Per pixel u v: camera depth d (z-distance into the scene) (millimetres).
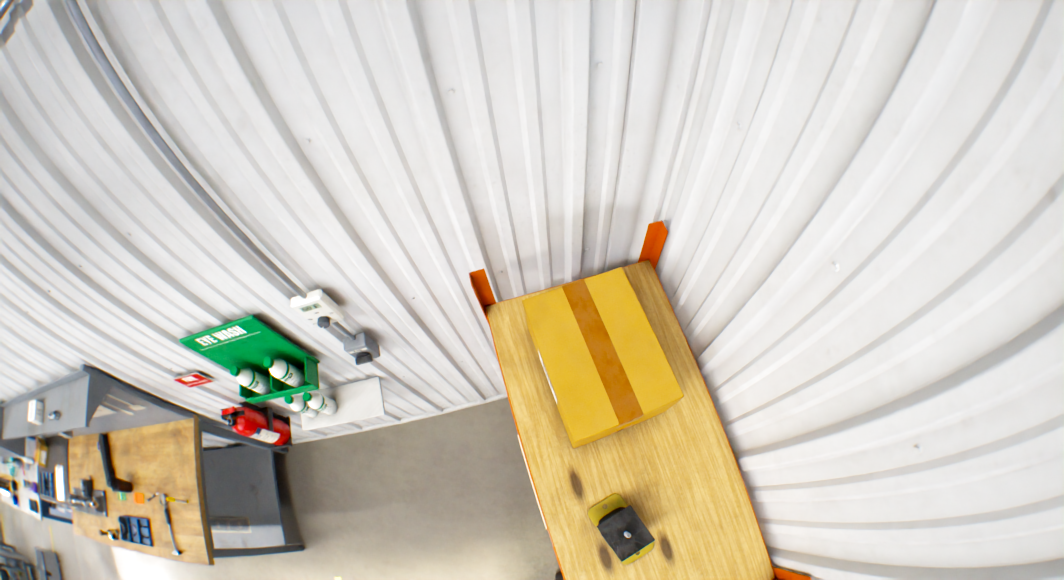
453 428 2204
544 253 1120
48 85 211
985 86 160
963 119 197
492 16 524
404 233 887
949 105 207
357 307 1081
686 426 825
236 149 536
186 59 368
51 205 356
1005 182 169
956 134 211
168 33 317
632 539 650
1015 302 175
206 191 578
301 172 623
